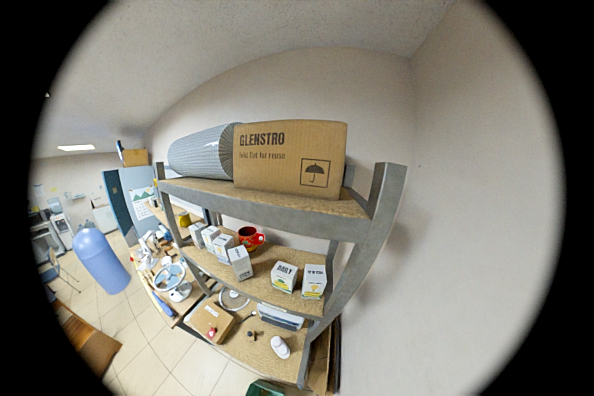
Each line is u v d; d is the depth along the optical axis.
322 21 0.163
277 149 0.201
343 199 0.218
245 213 0.184
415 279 0.214
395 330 0.182
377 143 0.354
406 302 0.206
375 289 0.401
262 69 0.364
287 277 0.290
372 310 0.350
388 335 0.193
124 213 0.599
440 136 0.182
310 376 0.345
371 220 0.136
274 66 0.350
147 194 0.807
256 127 0.197
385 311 0.273
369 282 0.476
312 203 0.182
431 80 0.151
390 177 0.116
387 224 0.131
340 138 0.173
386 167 0.115
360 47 0.240
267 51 0.311
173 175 0.683
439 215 0.192
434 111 0.183
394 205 0.122
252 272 0.358
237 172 0.232
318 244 0.527
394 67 0.234
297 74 0.345
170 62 0.203
